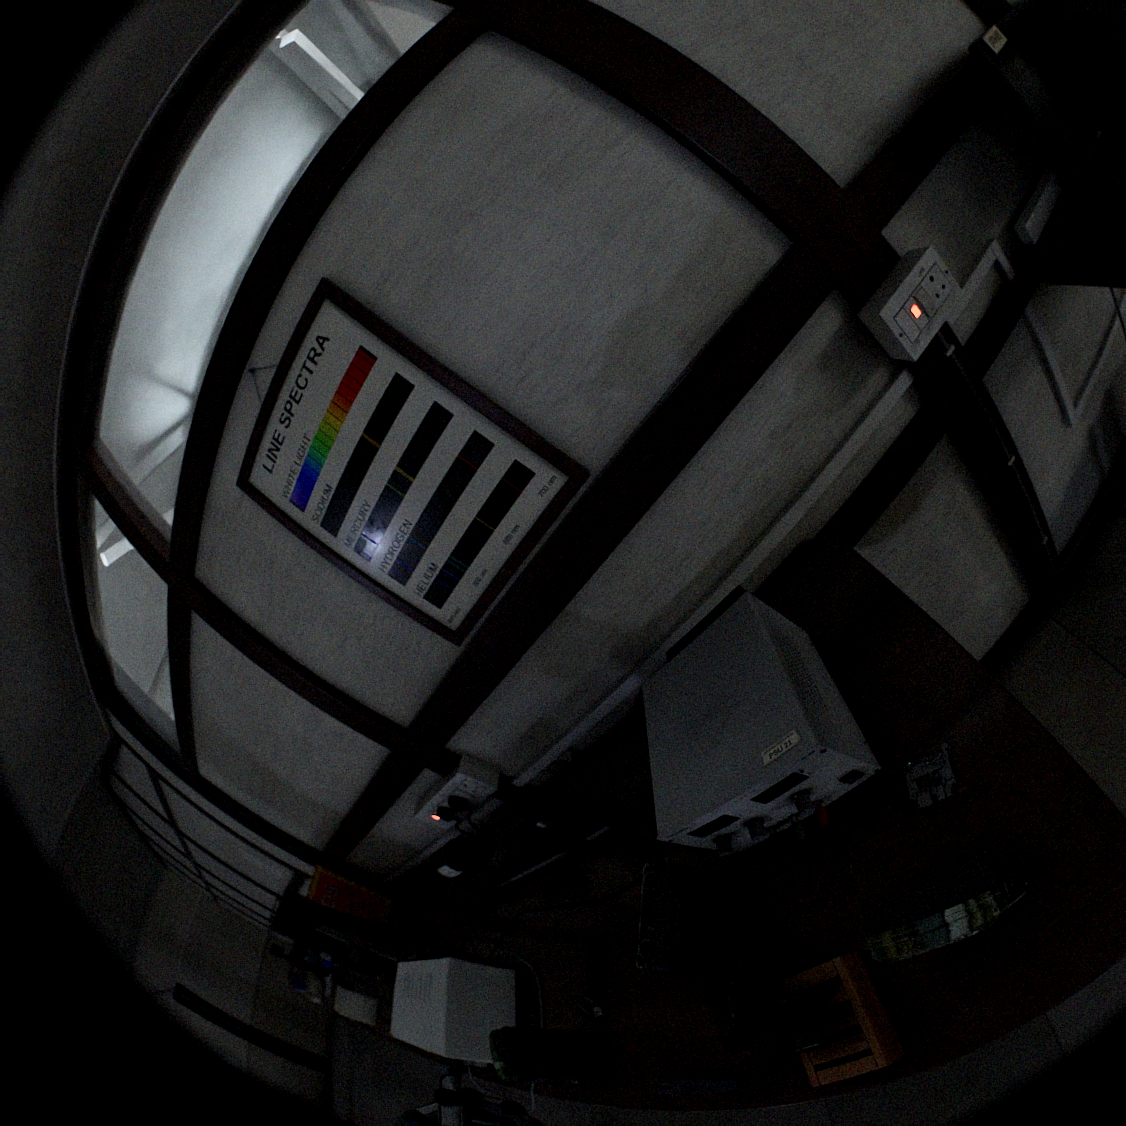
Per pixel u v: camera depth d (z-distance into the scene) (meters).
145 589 1.160
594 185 0.445
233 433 0.471
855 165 0.459
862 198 0.458
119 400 0.622
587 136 0.419
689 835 0.324
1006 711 0.253
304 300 0.434
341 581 0.576
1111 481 0.722
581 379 0.527
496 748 0.731
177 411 1.079
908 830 0.254
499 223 0.447
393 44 0.609
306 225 0.383
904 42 0.369
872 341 0.552
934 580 0.724
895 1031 0.101
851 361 0.559
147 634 1.233
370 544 0.553
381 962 0.537
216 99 0.262
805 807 0.291
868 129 0.437
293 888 1.061
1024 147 0.440
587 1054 0.203
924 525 0.674
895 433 0.606
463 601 0.601
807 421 0.582
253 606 0.569
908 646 0.383
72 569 0.431
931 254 0.439
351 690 0.650
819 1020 0.139
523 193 0.437
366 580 0.563
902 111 0.425
